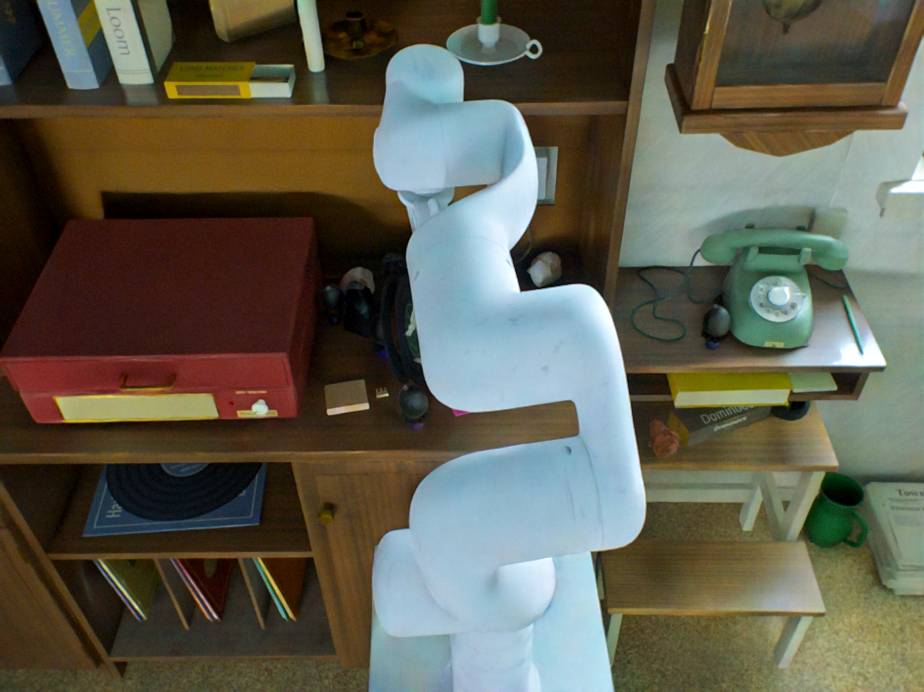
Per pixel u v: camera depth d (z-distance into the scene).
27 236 1.524
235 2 1.215
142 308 1.347
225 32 1.233
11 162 1.475
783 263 1.556
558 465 0.635
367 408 1.399
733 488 2.050
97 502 1.658
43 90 1.154
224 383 1.314
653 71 1.429
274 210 1.598
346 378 1.447
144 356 1.276
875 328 1.811
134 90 1.150
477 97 1.123
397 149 0.789
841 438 2.053
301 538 1.593
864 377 1.552
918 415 1.993
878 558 2.068
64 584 1.654
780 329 1.516
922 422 2.009
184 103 1.125
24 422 1.397
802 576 1.773
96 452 1.351
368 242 1.644
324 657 1.842
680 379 1.563
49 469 1.596
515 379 0.623
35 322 1.329
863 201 1.597
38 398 1.336
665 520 2.169
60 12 1.086
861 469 2.131
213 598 1.874
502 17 1.280
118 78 1.173
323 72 1.177
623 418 0.627
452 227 0.691
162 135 1.496
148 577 1.932
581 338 0.620
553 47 1.212
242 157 1.522
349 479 1.388
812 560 2.085
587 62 1.180
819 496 2.035
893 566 1.988
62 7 1.082
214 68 1.145
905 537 1.992
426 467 1.366
